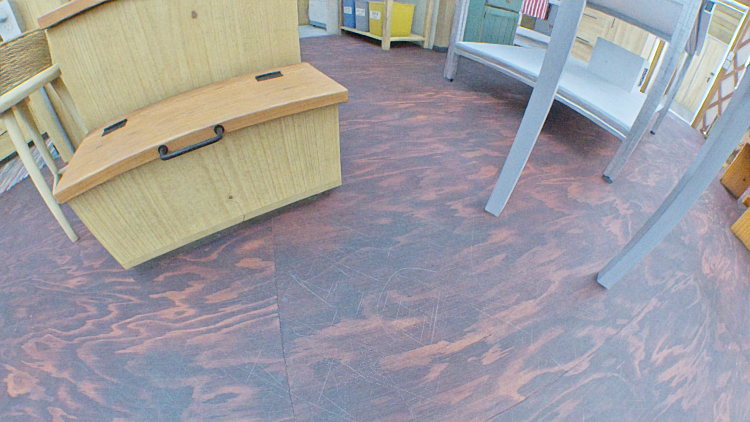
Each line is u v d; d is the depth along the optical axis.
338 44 1.952
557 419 0.323
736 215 0.808
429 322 0.459
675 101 3.945
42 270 0.403
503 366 0.400
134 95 0.415
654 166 1.002
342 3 2.068
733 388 0.245
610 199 0.751
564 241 0.607
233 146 0.437
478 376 0.390
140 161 0.328
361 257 0.551
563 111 1.293
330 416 0.339
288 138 0.493
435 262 0.552
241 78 0.522
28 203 0.568
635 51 1.631
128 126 0.379
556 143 0.985
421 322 0.459
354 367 0.397
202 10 0.394
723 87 1.611
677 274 0.526
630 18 1.154
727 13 1.516
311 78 0.510
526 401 0.353
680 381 0.312
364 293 0.495
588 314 0.463
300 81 0.497
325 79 0.506
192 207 0.460
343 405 0.353
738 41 1.141
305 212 0.630
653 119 1.744
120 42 0.327
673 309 0.447
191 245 0.522
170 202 0.424
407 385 0.380
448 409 0.352
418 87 1.267
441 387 0.378
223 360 0.379
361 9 1.862
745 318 0.370
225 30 0.452
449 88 1.298
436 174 0.761
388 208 0.655
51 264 0.424
